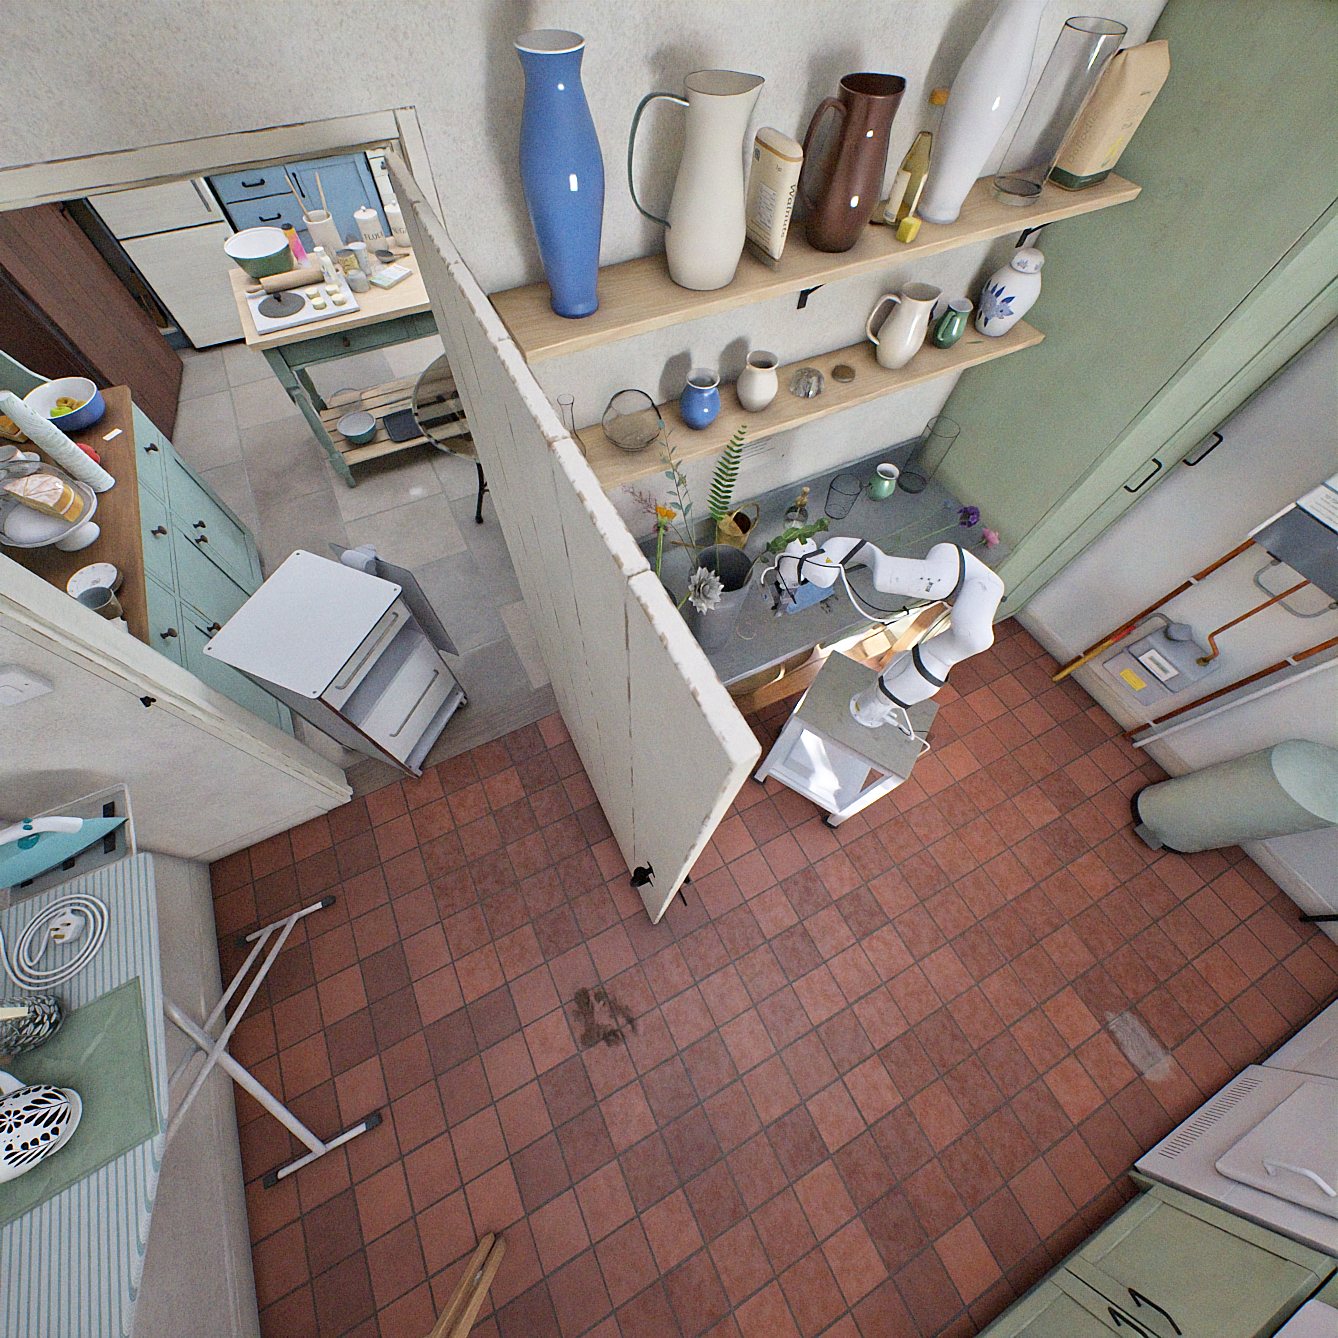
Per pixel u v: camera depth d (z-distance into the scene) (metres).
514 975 1.976
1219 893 2.148
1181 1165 1.641
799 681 2.406
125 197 3.024
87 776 1.470
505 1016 1.916
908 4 0.898
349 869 2.143
